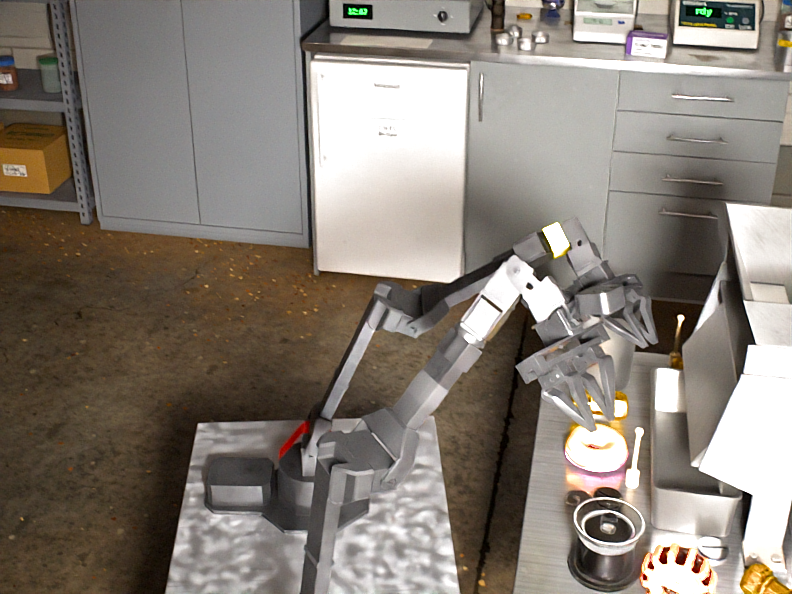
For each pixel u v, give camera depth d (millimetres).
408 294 1732
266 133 3969
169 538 2642
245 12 3774
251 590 1663
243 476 1840
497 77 3481
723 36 3461
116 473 2876
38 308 3711
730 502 1514
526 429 3077
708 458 1478
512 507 2761
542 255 1625
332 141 3657
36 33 4477
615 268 3773
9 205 4386
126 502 2766
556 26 3739
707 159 3463
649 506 1618
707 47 3502
